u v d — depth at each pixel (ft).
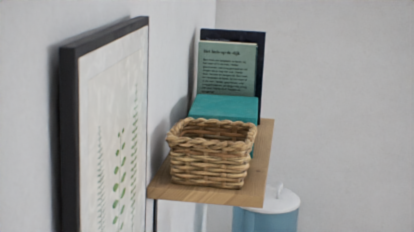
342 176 6.597
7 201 1.811
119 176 2.678
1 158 1.751
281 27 6.282
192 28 4.933
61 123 2.072
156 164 3.922
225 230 6.908
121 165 2.697
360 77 6.316
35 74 1.943
